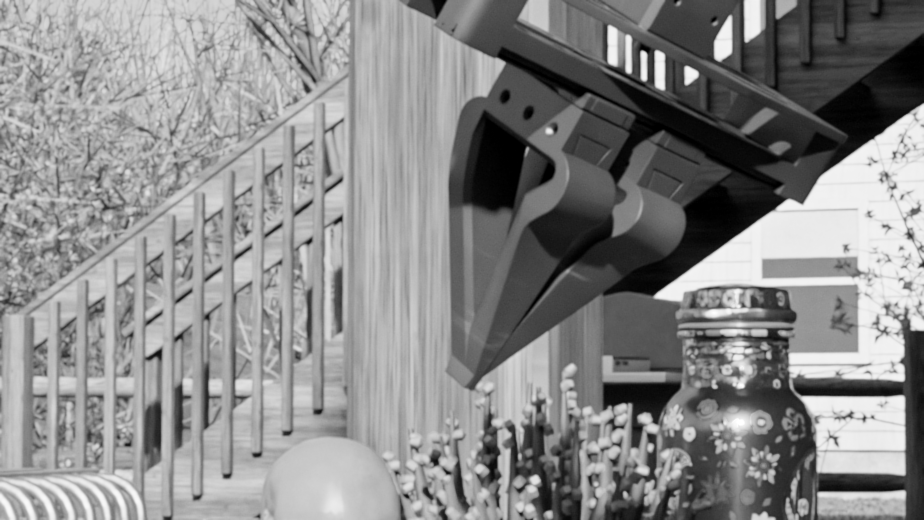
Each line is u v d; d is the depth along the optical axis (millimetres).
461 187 716
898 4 8430
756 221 9530
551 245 701
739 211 9553
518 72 707
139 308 9249
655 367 7627
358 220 1687
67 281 9381
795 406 1174
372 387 1676
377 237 1681
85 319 9327
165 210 9270
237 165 9194
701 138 715
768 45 8531
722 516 1157
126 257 9320
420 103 1677
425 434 1662
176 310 10304
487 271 721
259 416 9067
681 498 1169
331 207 10106
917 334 10192
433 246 1668
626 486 1038
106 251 9336
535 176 733
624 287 9684
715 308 1174
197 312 9171
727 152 723
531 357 1641
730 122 763
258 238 9109
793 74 8534
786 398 1173
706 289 1186
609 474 1077
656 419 7616
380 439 1672
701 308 1179
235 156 9186
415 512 1062
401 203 1677
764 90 737
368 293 1681
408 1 670
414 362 1667
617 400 7660
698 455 1164
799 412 1173
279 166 9153
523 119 700
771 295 1178
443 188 1668
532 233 695
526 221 691
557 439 1660
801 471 1167
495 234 722
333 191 10107
